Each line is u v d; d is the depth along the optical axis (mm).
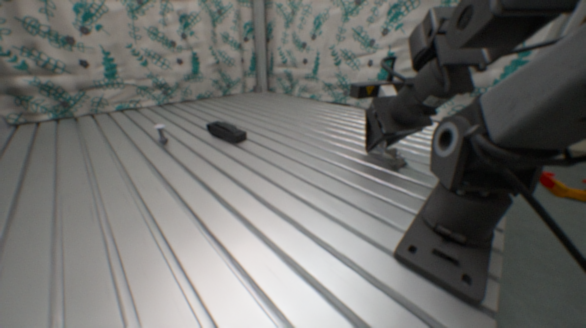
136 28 745
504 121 165
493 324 167
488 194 212
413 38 323
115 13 698
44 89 656
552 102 135
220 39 982
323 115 739
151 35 796
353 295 187
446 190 223
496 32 202
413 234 238
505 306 881
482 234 216
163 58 839
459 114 219
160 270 208
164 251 243
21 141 514
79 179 359
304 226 262
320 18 843
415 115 327
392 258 221
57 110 691
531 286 957
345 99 909
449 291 189
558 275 1005
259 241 241
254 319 170
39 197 314
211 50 951
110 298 185
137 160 424
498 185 206
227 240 242
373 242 245
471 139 187
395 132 354
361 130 594
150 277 202
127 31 732
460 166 200
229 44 1015
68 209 290
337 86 899
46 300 183
